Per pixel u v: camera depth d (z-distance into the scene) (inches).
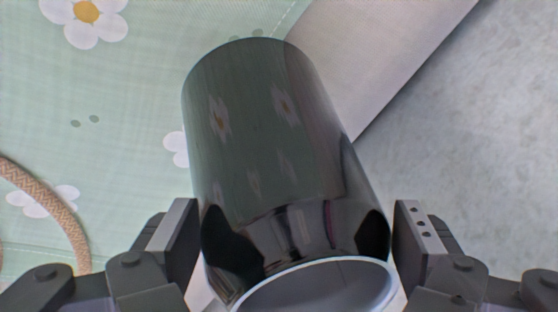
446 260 4.68
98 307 4.46
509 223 7.81
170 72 8.64
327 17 8.52
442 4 8.87
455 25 9.37
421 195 9.53
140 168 10.12
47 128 8.98
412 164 9.97
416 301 3.76
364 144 11.46
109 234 11.40
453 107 9.48
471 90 9.22
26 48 7.81
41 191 9.67
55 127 8.99
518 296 4.42
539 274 4.35
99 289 4.57
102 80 8.49
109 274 4.46
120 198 10.63
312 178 5.87
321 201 5.64
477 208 8.38
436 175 9.36
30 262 11.54
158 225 5.79
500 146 8.35
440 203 9.09
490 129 8.61
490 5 9.42
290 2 8.11
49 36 7.75
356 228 5.72
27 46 7.79
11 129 8.84
